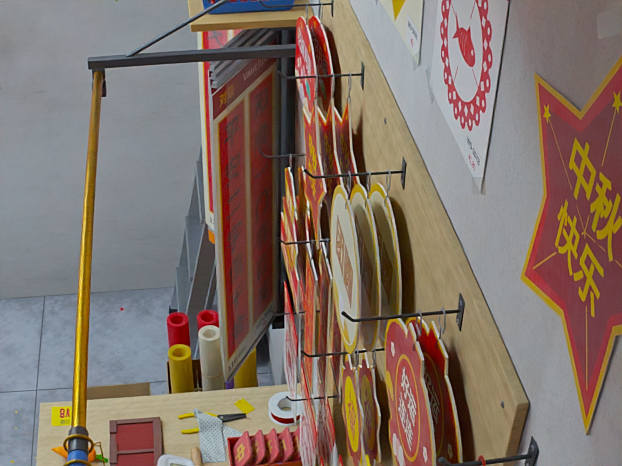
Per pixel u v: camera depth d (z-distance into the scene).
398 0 1.261
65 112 3.619
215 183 2.224
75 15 3.396
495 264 0.958
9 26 3.376
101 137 3.708
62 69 3.513
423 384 1.036
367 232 1.286
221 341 2.565
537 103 0.803
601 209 0.692
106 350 3.856
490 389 0.952
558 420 0.809
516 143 0.871
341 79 1.669
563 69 0.747
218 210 2.278
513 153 0.881
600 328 0.706
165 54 1.900
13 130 3.626
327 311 1.699
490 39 0.909
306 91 1.767
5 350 3.832
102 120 3.666
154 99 3.649
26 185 3.778
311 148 1.568
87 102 3.610
